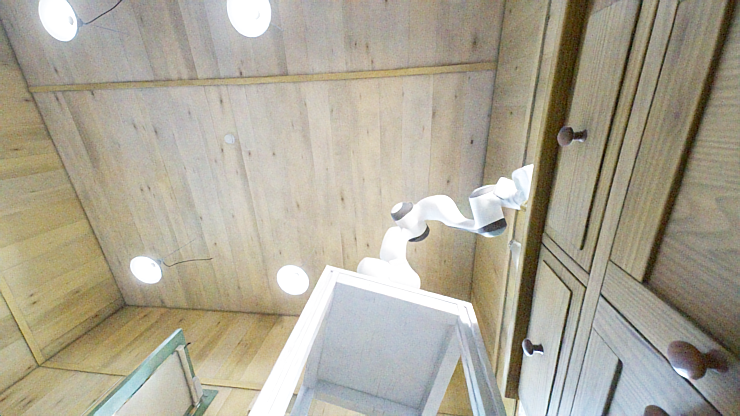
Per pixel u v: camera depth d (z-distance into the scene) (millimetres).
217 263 3964
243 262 3889
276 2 2679
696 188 306
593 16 464
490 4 2445
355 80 2817
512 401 2150
